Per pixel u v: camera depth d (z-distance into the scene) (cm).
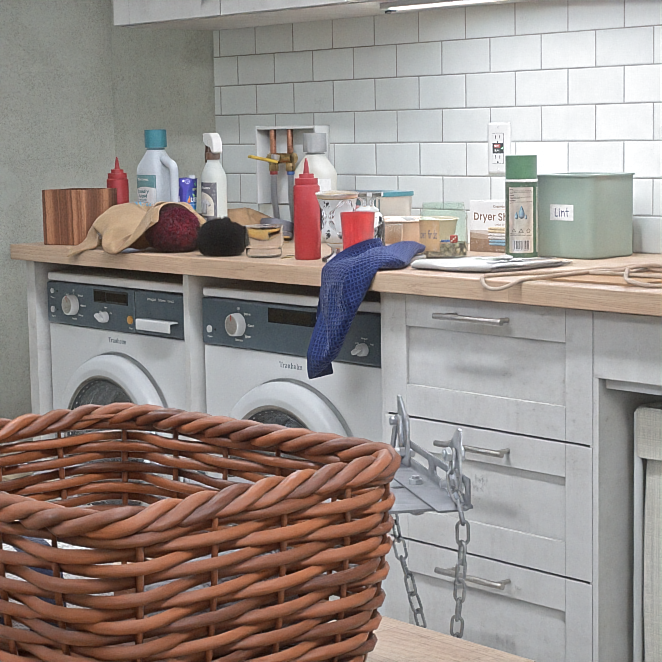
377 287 317.7
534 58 369.2
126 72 487.5
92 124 489.8
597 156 358.4
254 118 444.0
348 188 418.7
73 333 412.9
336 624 85.7
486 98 381.0
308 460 93.8
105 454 104.4
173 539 77.1
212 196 391.6
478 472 309.1
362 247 329.5
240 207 451.9
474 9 381.3
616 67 352.4
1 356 475.6
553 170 367.9
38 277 419.2
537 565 299.0
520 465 300.0
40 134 478.5
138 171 429.2
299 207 347.2
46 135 479.9
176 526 77.0
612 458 289.0
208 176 391.8
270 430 95.4
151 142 425.9
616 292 274.6
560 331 290.1
